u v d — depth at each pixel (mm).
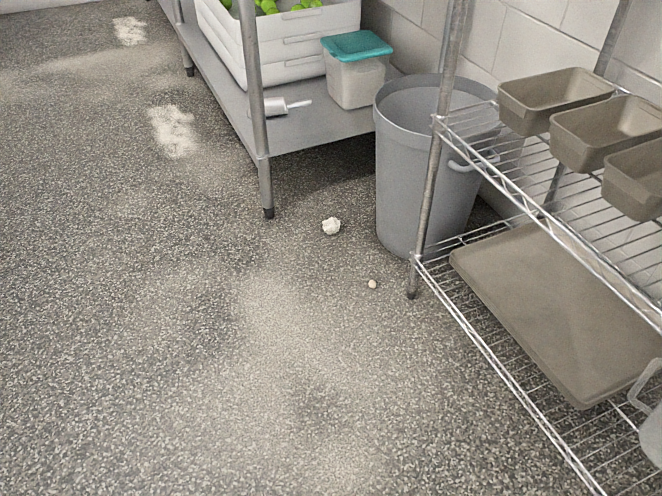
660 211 788
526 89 1023
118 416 1189
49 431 1163
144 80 2399
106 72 2459
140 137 2046
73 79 2406
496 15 1458
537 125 957
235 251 1581
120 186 1816
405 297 1449
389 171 1361
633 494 1066
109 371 1275
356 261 1551
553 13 1276
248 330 1366
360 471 1099
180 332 1361
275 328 1371
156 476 1091
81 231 1646
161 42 2712
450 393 1233
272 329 1368
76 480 1085
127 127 2100
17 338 1347
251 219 1689
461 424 1176
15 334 1356
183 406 1208
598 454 1126
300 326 1376
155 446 1138
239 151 1975
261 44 1701
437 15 1707
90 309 1417
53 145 2004
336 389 1240
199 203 1748
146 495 1063
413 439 1150
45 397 1224
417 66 1907
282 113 1663
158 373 1271
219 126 2107
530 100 1043
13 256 1565
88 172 1876
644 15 1067
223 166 1904
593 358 1067
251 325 1378
